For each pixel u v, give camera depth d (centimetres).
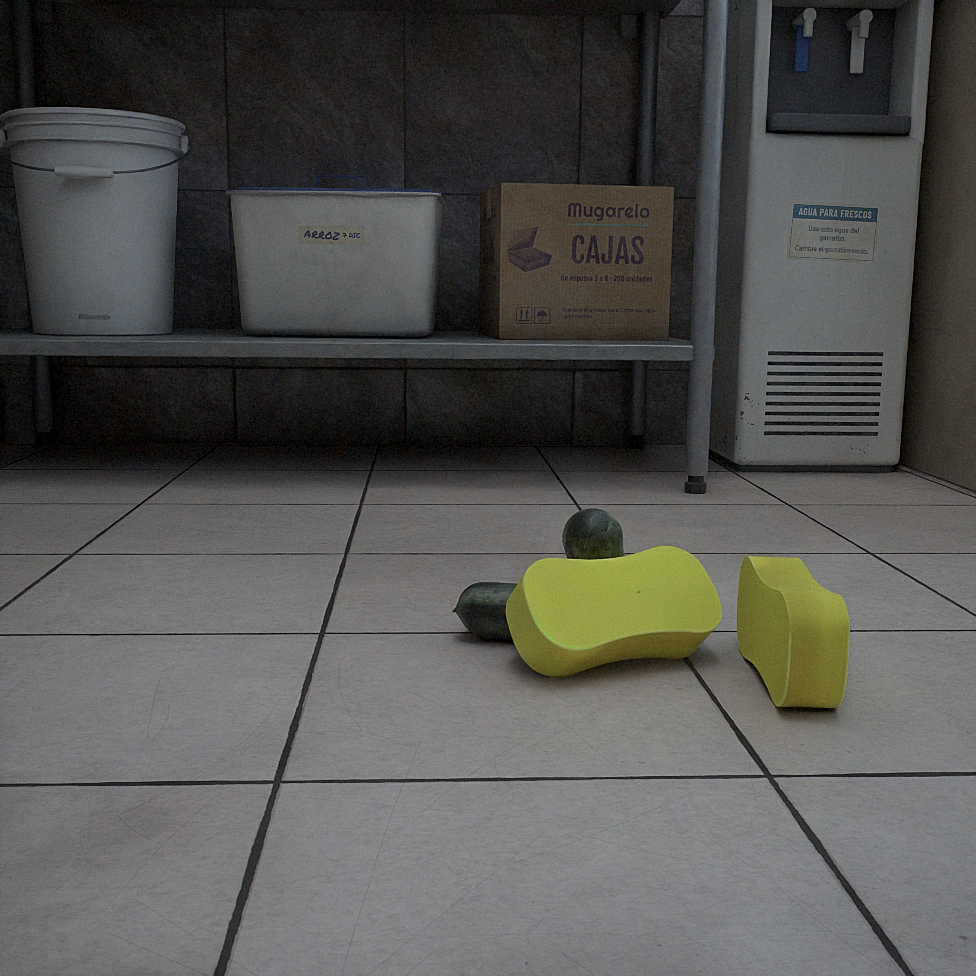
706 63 173.5
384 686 93.3
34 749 79.8
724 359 213.6
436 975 54.0
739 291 203.5
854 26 201.7
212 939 56.8
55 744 80.7
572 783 75.3
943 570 134.9
